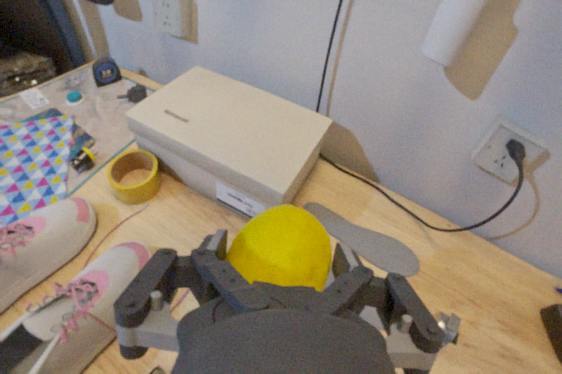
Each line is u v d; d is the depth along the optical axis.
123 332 0.092
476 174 0.475
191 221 0.452
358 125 0.535
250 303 0.101
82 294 0.286
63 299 0.273
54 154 0.476
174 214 0.454
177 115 0.442
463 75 0.380
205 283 0.130
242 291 0.108
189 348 0.069
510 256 0.515
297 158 0.424
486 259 0.500
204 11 0.509
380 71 0.444
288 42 0.484
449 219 0.572
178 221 0.448
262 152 0.420
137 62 0.700
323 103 0.539
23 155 0.460
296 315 0.071
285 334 0.063
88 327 0.267
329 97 0.524
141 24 0.601
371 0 0.373
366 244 0.477
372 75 0.456
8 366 0.258
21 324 0.246
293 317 0.070
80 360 0.273
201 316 0.100
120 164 0.461
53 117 0.539
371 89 0.474
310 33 0.454
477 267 0.485
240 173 0.389
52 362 0.239
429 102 0.437
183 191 0.486
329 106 0.537
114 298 0.298
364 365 0.058
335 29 0.415
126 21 0.615
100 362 0.295
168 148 0.432
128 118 0.431
